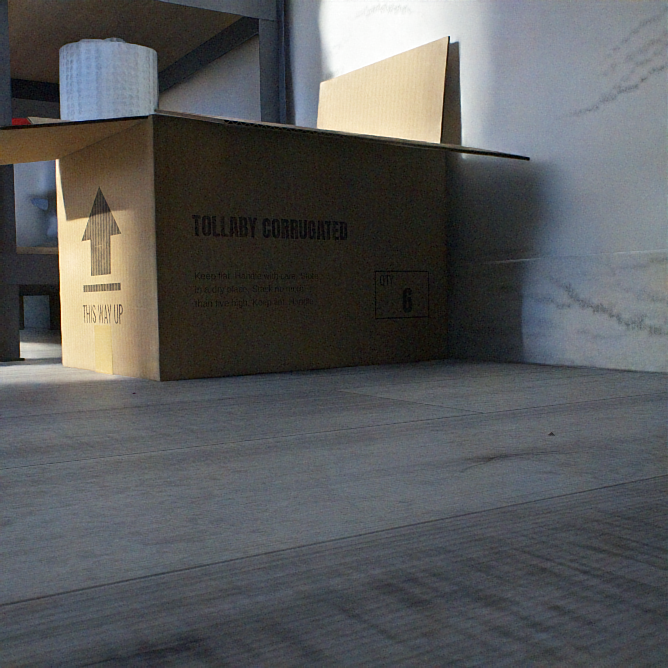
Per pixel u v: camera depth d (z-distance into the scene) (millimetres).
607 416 498
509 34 915
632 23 781
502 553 237
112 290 851
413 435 444
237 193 813
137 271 800
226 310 809
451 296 993
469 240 983
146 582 219
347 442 426
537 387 663
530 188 898
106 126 768
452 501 299
